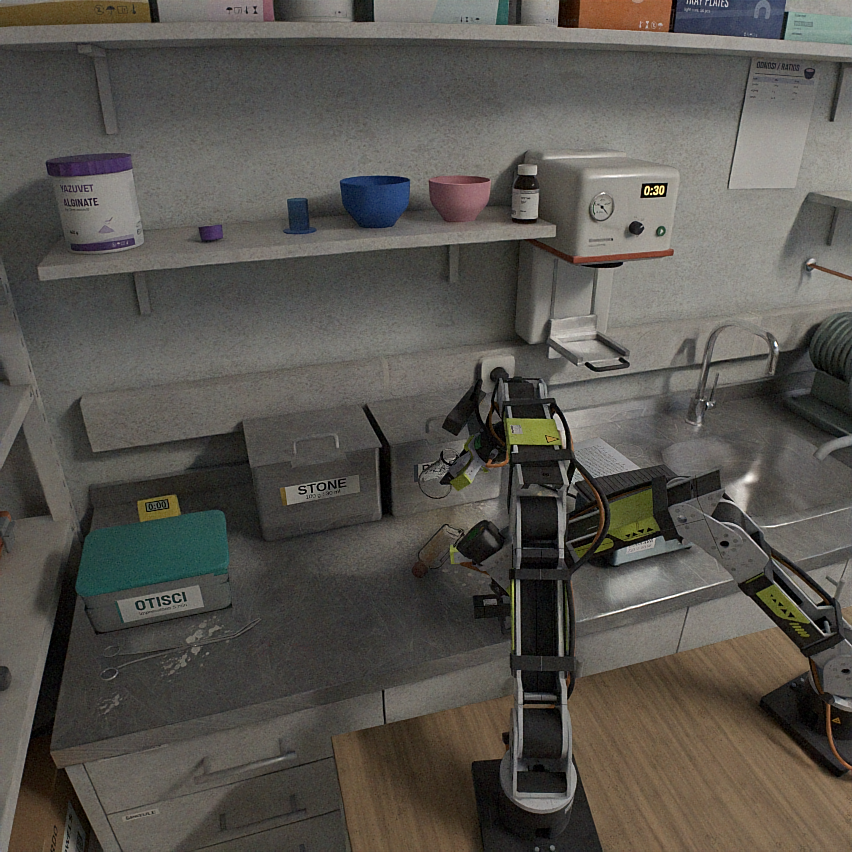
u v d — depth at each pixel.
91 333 1.234
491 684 1.118
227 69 1.112
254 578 1.183
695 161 1.475
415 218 1.248
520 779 0.767
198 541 1.117
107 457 1.351
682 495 0.854
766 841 0.791
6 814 0.769
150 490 1.393
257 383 1.335
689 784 0.864
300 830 1.139
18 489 1.320
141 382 1.306
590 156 1.299
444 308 1.443
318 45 1.140
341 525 1.309
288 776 1.063
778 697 0.968
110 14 0.866
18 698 0.918
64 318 1.207
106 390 1.291
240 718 0.944
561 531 0.826
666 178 1.182
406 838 0.805
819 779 0.862
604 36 1.067
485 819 0.812
